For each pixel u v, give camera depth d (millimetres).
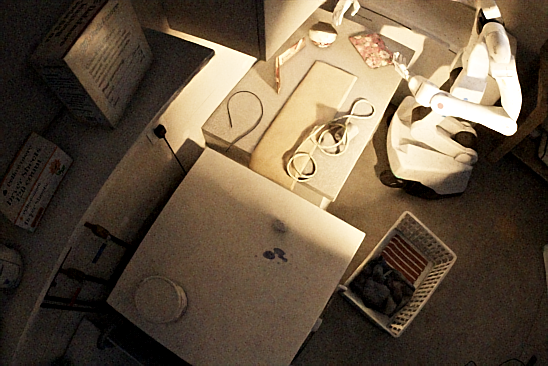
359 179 2266
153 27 759
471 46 1170
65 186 581
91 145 605
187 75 648
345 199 2226
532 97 2085
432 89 1205
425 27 1612
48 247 547
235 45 767
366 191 2243
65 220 562
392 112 2420
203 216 1180
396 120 2033
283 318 1089
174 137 1205
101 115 564
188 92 1117
